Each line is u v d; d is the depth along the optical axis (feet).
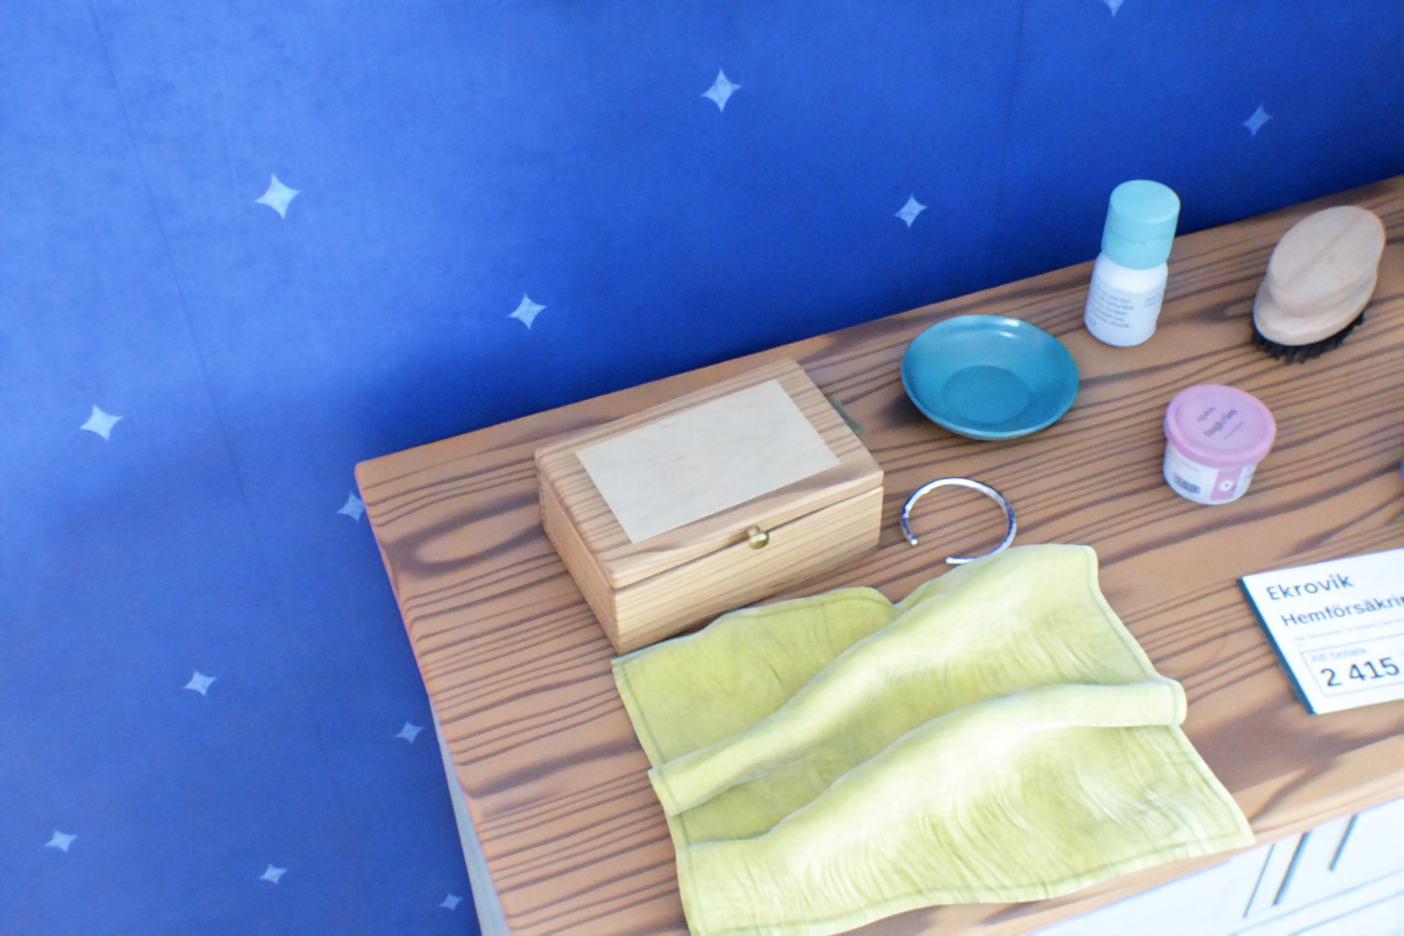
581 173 3.483
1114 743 3.164
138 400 3.480
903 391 3.804
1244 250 4.096
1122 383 3.805
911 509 3.571
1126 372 3.828
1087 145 3.932
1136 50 3.786
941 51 3.595
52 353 3.331
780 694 3.251
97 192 3.128
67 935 4.606
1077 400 3.773
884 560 3.481
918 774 2.987
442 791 4.758
